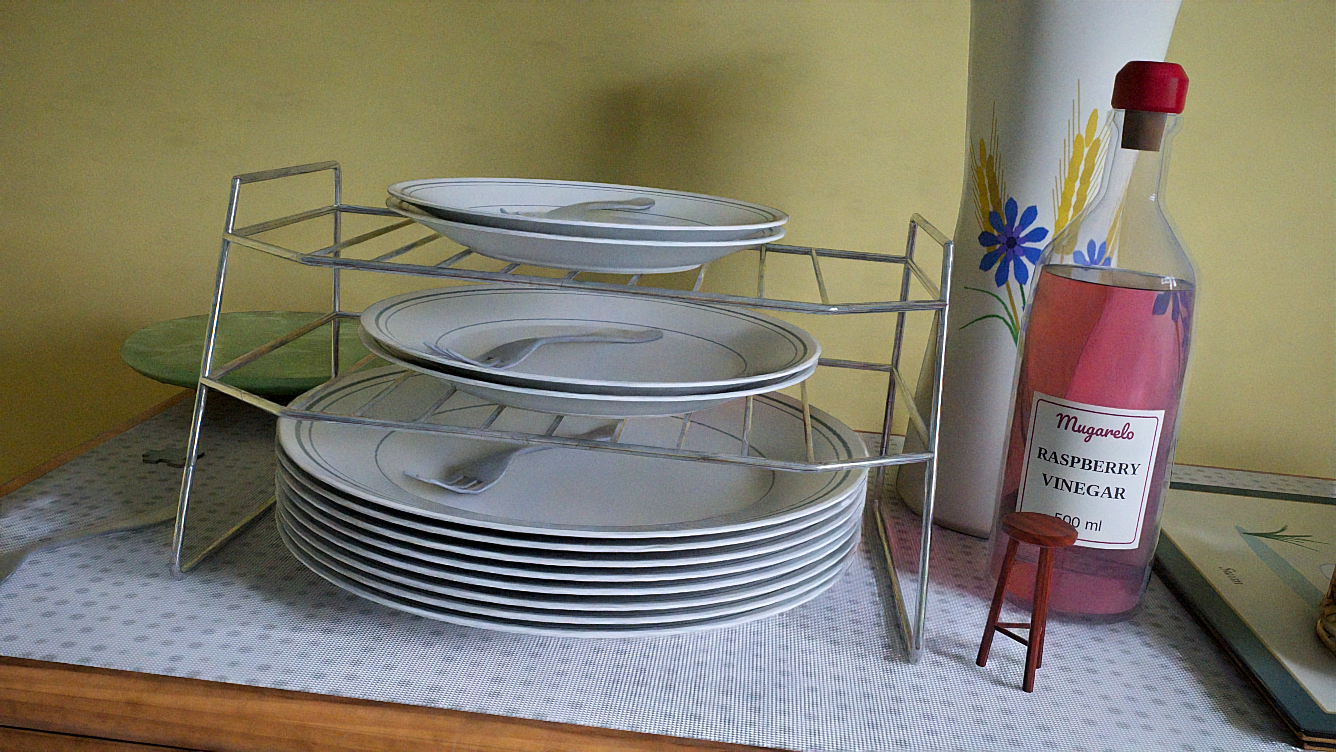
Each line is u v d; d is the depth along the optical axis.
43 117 0.828
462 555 0.442
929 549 0.469
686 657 0.463
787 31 0.780
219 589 0.487
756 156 0.801
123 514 0.555
